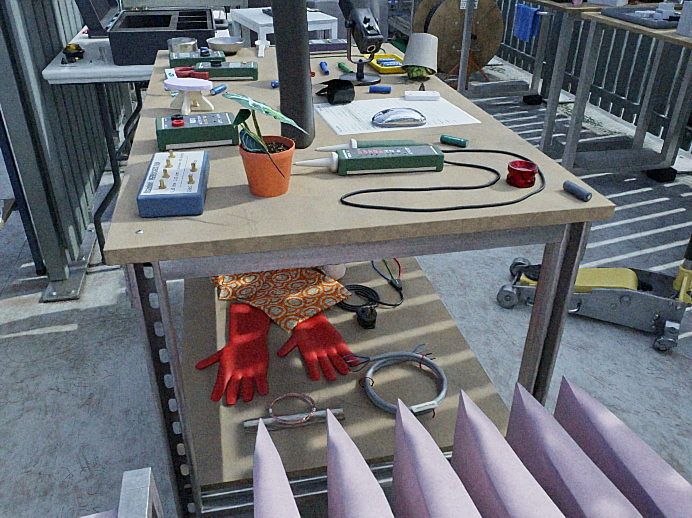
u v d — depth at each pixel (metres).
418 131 1.128
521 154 1.028
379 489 0.708
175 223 0.791
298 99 1.003
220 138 1.035
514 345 1.883
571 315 2.026
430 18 4.615
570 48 4.060
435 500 0.692
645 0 2.911
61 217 2.019
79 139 2.330
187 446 0.944
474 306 2.066
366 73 1.481
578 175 3.100
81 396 1.668
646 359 1.831
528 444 0.838
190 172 0.859
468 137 1.102
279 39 0.943
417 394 1.259
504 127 1.155
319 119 1.186
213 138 1.032
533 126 3.795
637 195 2.889
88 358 1.808
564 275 0.967
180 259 0.778
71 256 2.096
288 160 0.847
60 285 2.122
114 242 0.744
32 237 2.136
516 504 0.685
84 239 2.416
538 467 0.803
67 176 2.098
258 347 1.367
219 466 1.092
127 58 1.897
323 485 1.102
